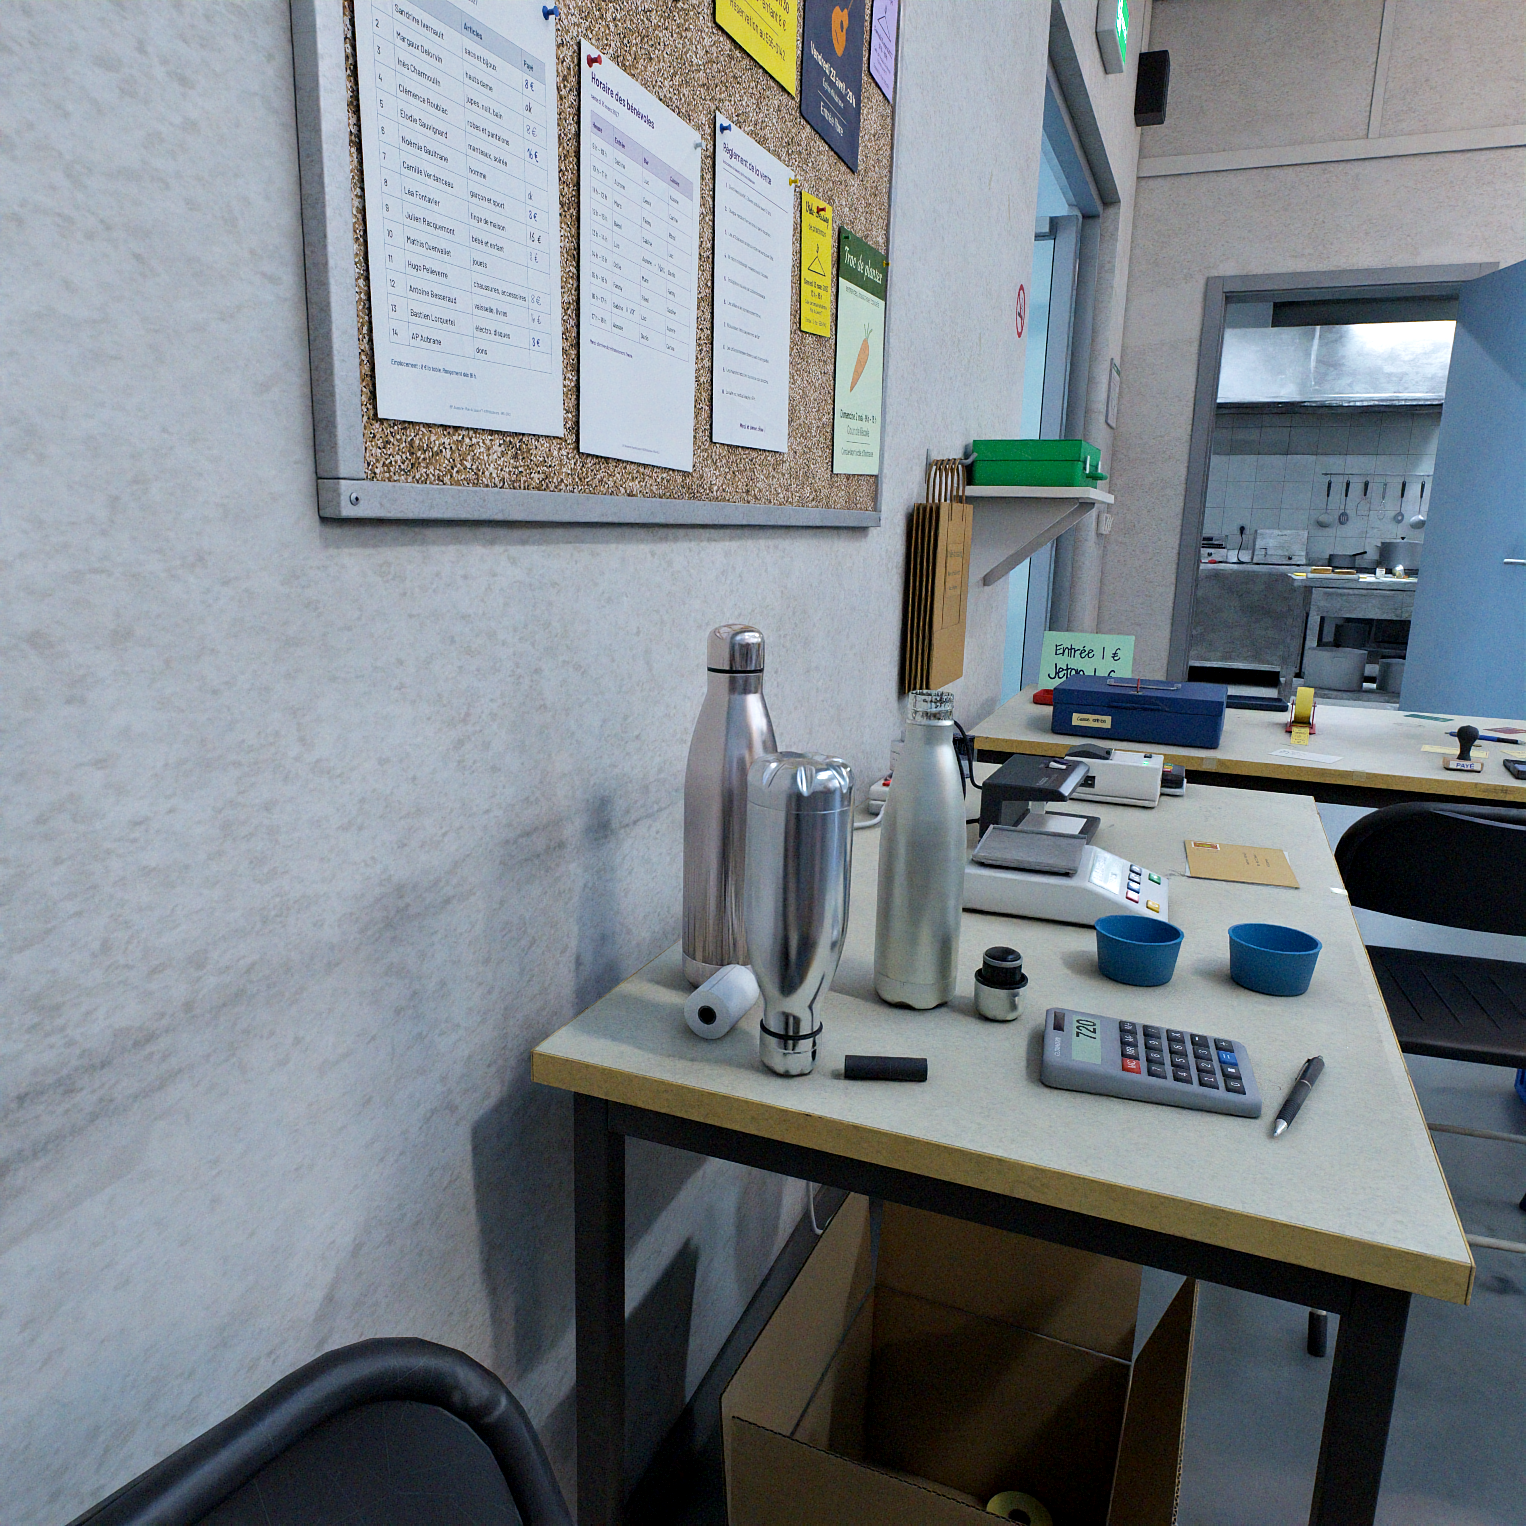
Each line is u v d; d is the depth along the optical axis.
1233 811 1.593
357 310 0.658
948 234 1.952
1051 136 3.462
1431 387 7.407
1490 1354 1.594
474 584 0.807
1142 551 5.047
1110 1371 1.231
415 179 0.687
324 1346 0.742
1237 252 4.693
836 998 0.932
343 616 0.689
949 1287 1.303
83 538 0.527
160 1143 0.603
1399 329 7.414
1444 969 1.832
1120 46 3.408
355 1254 0.761
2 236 0.479
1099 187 4.168
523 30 0.770
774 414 1.260
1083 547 4.626
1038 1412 1.279
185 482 0.575
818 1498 0.924
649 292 0.968
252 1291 0.677
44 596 0.512
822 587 1.521
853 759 1.742
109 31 0.514
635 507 0.979
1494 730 2.321
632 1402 1.213
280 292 0.619
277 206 0.611
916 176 1.735
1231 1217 0.656
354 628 0.699
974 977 0.905
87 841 0.545
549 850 0.939
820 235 1.337
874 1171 0.764
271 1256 0.688
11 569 0.497
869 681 1.781
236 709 0.620
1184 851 1.387
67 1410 0.567
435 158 0.702
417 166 0.688
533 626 0.883
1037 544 2.505
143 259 0.541
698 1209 1.334
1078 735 2.135
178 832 0.593
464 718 0.813
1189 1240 0.690
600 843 1.020
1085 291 4.390
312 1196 0.716
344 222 0.633
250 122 0.590
